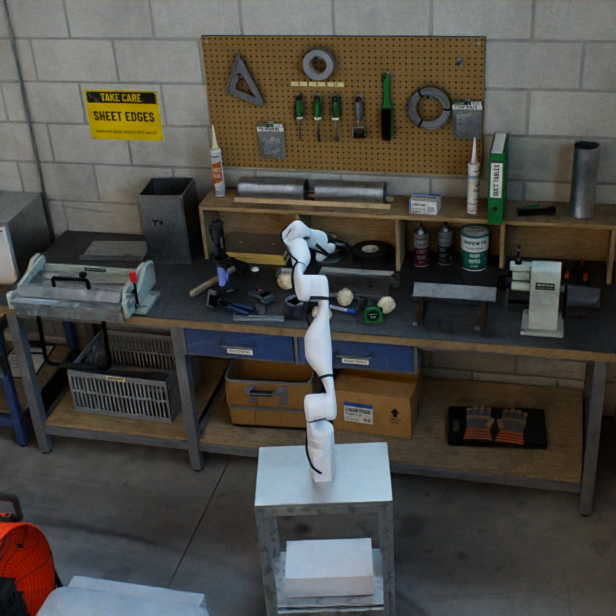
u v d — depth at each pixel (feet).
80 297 13.720
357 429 14.758
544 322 12.649
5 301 14.355
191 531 14.028
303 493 11.311
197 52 14.266
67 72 14.931
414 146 14.119
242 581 13.145
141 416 15.331
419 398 14.878
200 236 15.412
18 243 15.407
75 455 15.686
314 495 11.270
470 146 13.917
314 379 14.681
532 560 13.137
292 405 14.669
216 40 14.045
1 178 16.195
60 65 14.901
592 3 12.627
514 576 12.915
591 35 12.825
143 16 14.192
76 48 14.696
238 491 14.698
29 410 16.824
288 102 14.250
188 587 13.114
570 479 13.597
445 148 14.021
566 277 13.863
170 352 17.159
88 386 15.334
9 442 16.088
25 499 14.850
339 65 13.790
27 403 15.979
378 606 12.033
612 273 13.929
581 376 15.408
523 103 13.489
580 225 13.342
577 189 13.309
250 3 13.715
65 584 13.302
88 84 14.950
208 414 15.509
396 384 14.522
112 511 14.496
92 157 15.573
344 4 13.407
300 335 13.252
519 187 14.106
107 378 15.128
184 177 15.016
